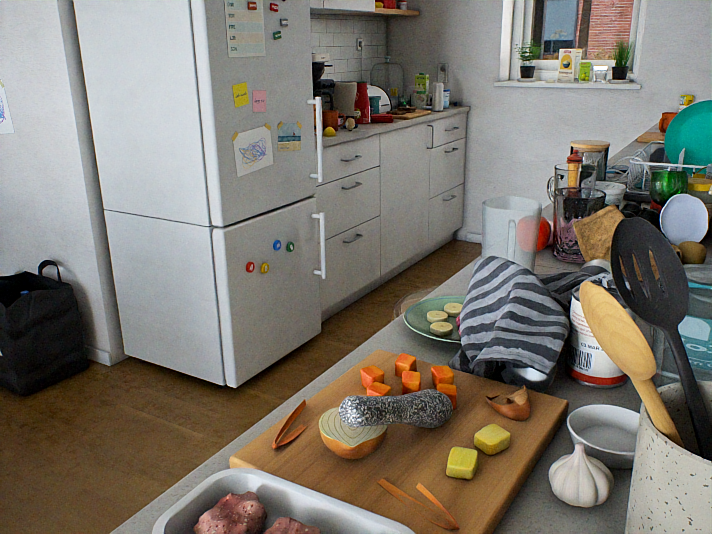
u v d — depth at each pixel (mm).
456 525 531
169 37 2175
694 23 3432
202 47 2115
